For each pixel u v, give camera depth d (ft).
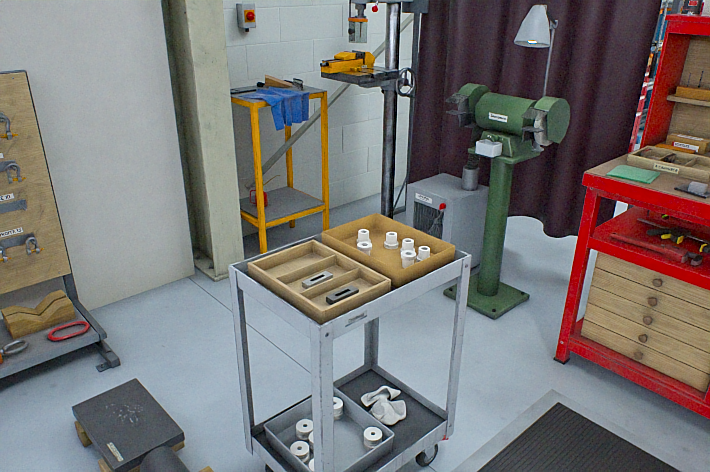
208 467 6.285
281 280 5.163
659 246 7.204
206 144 9.601
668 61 7.719
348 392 6.949
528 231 12.699
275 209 11.208
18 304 8.859
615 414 7.466
